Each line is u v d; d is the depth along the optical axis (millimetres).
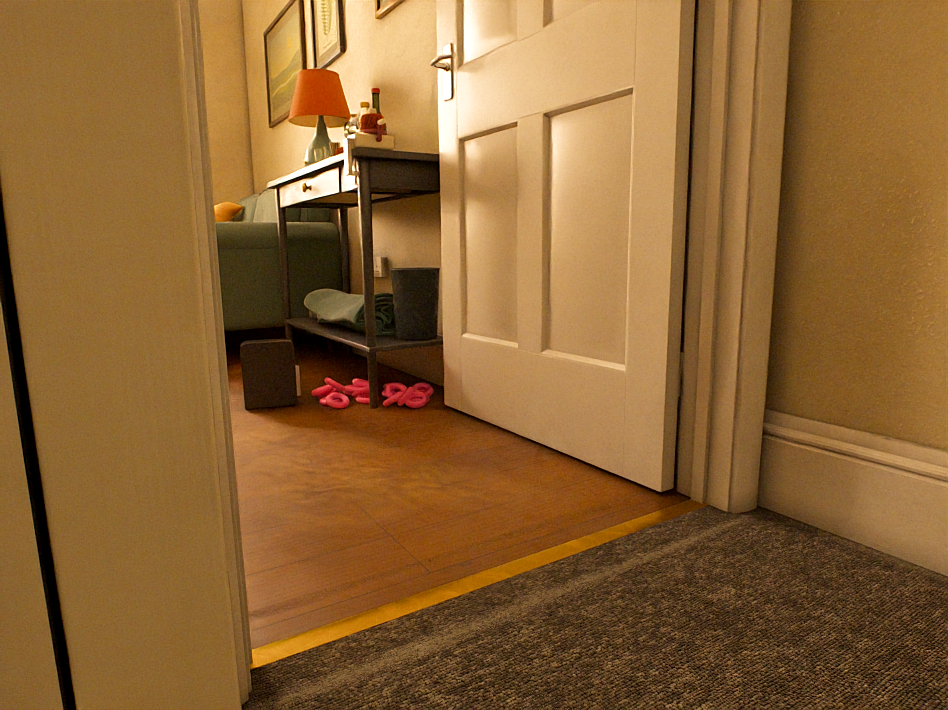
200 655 184
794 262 1097
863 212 989
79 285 155
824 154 1032
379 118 1790
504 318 1637
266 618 840
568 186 1375
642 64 1161
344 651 769
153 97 157
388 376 2436
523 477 1349
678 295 1180
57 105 147
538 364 1528
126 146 156
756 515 1141
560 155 1386
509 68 1502
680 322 1195
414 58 2222
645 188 1187
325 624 825
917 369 945
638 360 1249
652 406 1230
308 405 1996
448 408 1938
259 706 676
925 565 942
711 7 1075
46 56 144
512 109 1509
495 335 1694
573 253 1384
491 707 672
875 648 757
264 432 1705
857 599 864
